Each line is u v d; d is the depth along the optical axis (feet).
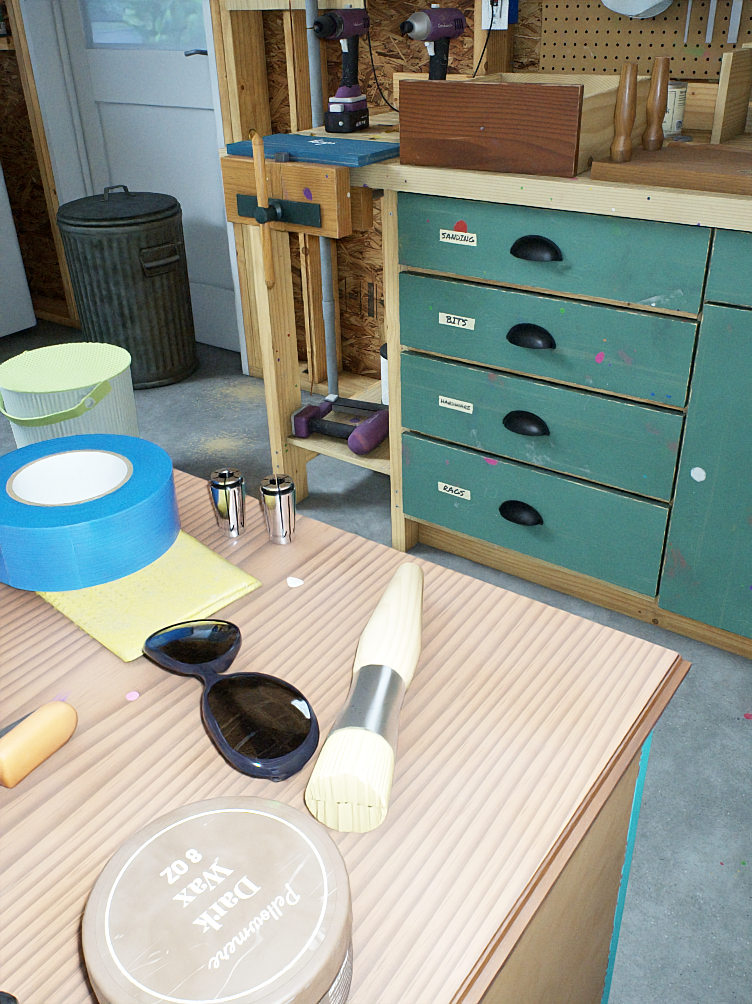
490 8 7.052
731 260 4.736
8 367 7.692
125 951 1.063
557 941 1.613
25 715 1.535
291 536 2.112
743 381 4.967
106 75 10.478
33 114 10.833
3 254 11.263
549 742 1.546
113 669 1.744
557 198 5.076
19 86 11.473
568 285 5.338
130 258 9.538
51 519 1.883
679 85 6.076
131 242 9.465
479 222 5.508
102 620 1.855
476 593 1.924
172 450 8.907
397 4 8.024
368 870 1.335
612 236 5.057
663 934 4.296
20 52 10.507
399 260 5.972
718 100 5.686
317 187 5.705
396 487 6.950
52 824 1.425
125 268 9.577
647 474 5.558
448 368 6.109
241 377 10.497
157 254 9.657
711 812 4.907
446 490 6.578
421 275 5.946
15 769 1.469
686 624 6.157
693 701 5.652
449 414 6.270
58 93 10.756
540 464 5.996
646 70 6.540
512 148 5.215
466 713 1.612
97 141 11.036
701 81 6.850
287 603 1.912
